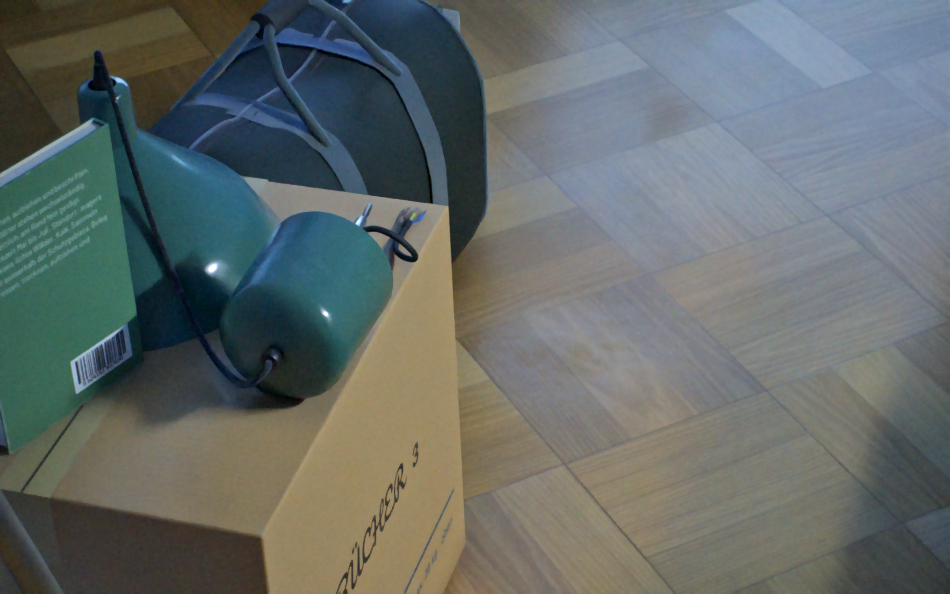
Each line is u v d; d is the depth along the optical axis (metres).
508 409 2.416
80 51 3.108
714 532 2.241
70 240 1.719
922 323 2.514
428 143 2.445
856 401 2.403
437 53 2.478
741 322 2.529
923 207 2.706
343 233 1.791
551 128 2.890
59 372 1.759
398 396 1.943
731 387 2.432
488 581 2.195
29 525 1.726
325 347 1.733
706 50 3.041
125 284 1.788
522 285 2.605
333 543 1.823
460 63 2.505
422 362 2.000
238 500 1.691
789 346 2.488
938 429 2.359
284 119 2.318
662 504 2.279
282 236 1.792
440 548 2.148
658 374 2.456
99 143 1.709
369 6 2.481
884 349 2.477
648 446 2.356
